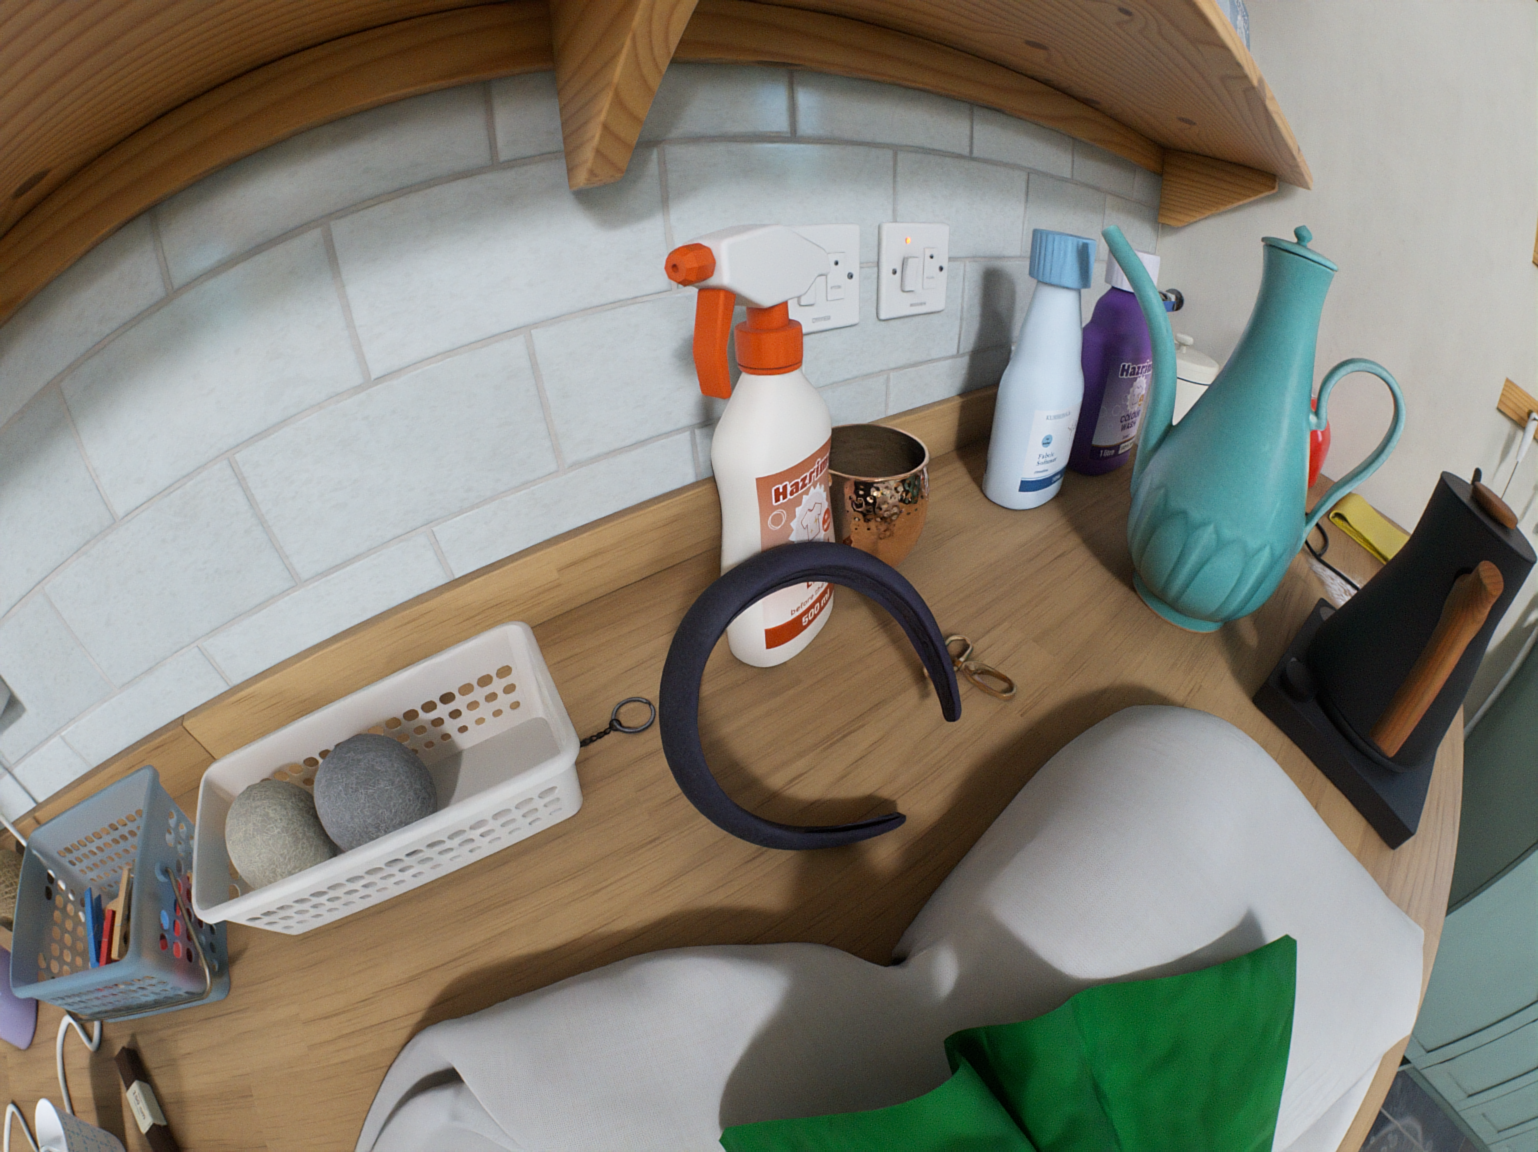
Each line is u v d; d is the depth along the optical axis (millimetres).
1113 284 416
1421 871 142
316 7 81
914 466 404
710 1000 177
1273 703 264
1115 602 373
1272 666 303
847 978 177
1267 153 301
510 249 256
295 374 217
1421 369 334
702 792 229
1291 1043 95
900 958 197
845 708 321
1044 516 465
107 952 106
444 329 259
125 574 182
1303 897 148
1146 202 563
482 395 295
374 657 317
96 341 117
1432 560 160
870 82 297
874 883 237
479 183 223
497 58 171
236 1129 81
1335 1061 79
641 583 420
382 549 303
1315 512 248
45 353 91
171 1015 115
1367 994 93
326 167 166
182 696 237
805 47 245
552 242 267
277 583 263
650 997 178
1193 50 156
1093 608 370
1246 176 410
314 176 165
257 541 243
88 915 115
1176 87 234
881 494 347
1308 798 218
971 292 475
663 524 407
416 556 320
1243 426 250
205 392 183
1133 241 592
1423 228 237
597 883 241
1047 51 249
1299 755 242
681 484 417
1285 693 257
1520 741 279
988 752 288
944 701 281
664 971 189
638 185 273
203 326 166
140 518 180
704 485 412
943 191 390
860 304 415
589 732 314
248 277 171
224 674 258
